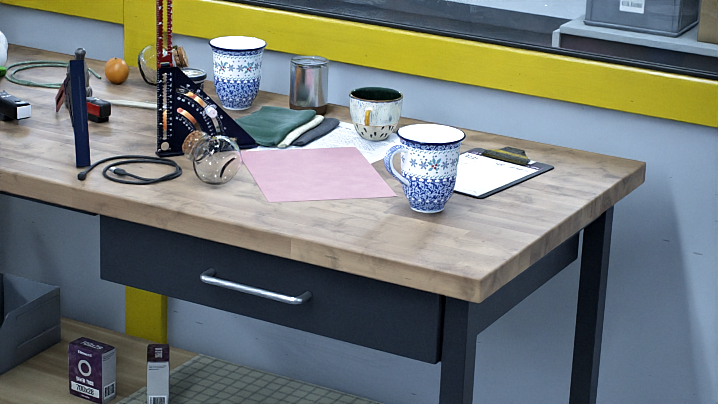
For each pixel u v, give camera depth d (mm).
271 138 3115
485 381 3526
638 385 3359
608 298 3341
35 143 3074
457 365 2647
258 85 3324
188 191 2855
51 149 3044
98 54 3786
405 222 2751
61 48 3832
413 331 2658
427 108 3424
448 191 2783
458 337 2633
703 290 3241
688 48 6800
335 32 3453
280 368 3771
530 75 3271
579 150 3163
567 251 3075
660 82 3149
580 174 3026
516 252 2641
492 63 3303
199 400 3451
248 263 2776
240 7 3547
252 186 2893
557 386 3447
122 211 2822
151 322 3884
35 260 4036
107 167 2945
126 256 2896
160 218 2788
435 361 2654
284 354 3756
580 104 3262
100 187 2857
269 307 2779
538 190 2932
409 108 3443
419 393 3612
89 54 3798
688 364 3296
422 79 3412
